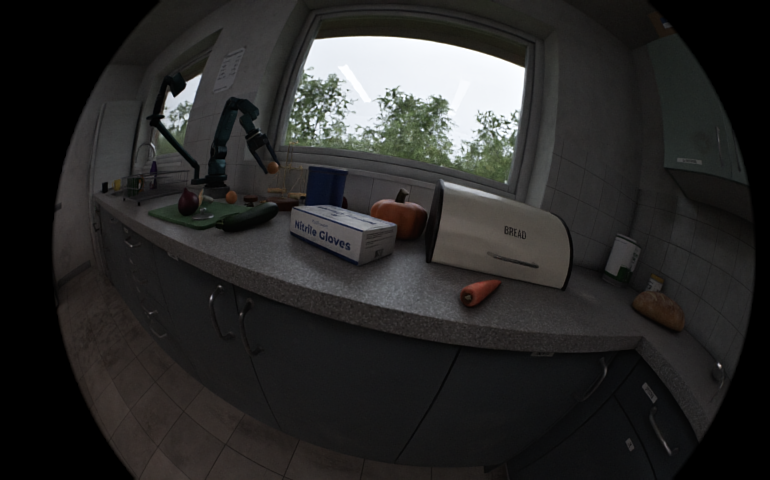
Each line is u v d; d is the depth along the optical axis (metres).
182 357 0.509
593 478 0.171
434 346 0.334
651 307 0.342
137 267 0.394
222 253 0.291
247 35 0.559
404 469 0.614
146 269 0.382
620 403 0.261
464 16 0.631
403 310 0.273
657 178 0.523
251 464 0.421
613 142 0.635
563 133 0.676
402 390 0.377
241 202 0.686
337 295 0.273
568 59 0.532
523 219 0.475
